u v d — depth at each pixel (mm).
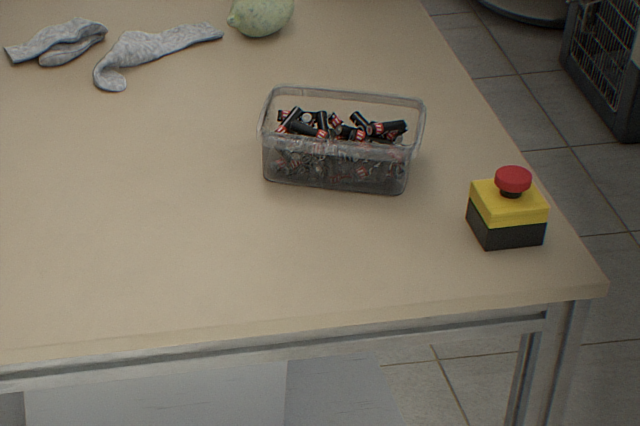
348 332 1576
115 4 2108
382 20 2055
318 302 1556
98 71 1915
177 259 1621
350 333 1593
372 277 1589
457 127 1829
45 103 1892
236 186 1734
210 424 2095
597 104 3312
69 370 1554
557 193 3082
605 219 3004
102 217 1688
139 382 2020
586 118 3313
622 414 2545
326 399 2233
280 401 2088
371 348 1597
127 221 1680
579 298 1585
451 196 1710
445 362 2660
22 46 1995
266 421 2109
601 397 2580
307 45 2003
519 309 1595
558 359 1665
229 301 1560
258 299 1562
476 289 1569
